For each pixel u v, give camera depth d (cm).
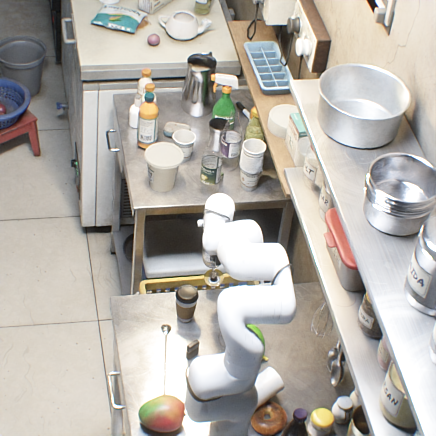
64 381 389.5
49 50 544.3
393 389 219.3
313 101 260.1
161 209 348.8
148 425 270.3
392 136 249.1
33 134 472.9
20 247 438.3
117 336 297.1
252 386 242.7
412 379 198.0
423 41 246.0
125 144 367.5
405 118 258.5
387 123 243.3
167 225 394.7
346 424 281.6
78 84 415.1
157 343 296.6
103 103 398.3
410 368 200.0
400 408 220.8
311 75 337.3
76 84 425.4
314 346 301.0
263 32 372.7
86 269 432.6
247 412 248.3
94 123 403.9
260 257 236.9
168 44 404.0
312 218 272.0
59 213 455.5
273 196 354.5
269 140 327.9
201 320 304.4
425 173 230.1
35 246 439.5
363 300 241.0
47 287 423.2
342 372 273.2
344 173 240.8
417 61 250.4
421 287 207.3
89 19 412.1
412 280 209.3
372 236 226.2
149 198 348.2
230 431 252.7
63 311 414.7
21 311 412.6
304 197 277.7
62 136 493.9
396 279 217.3
